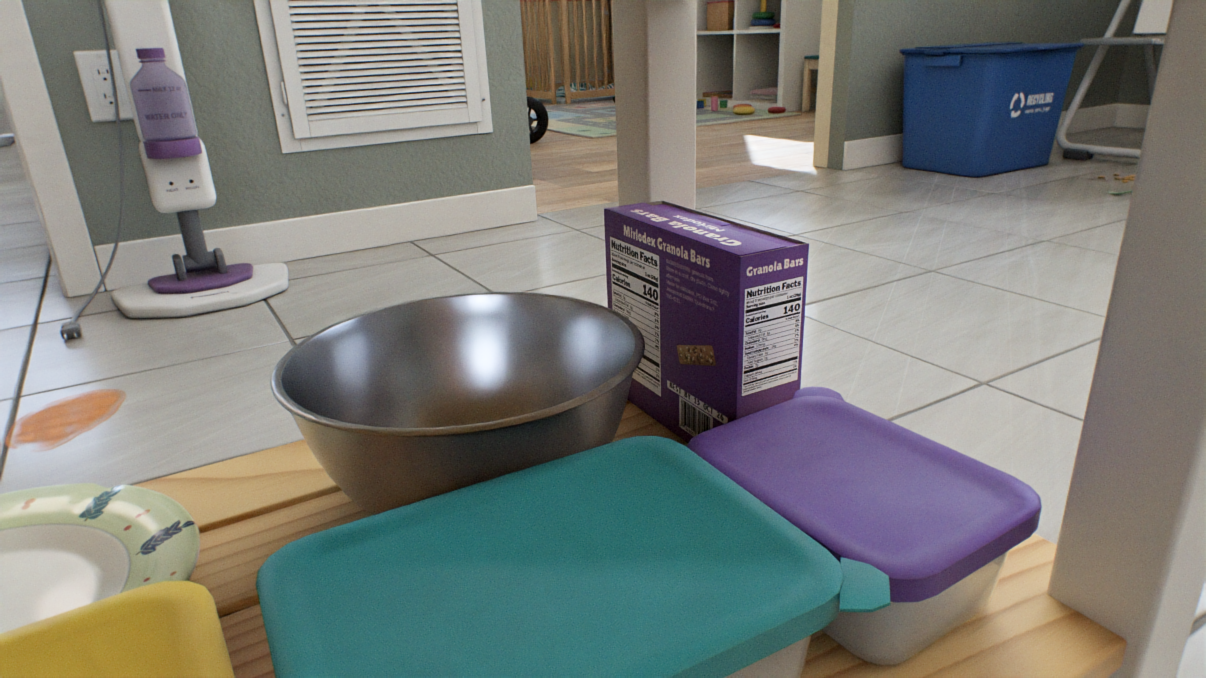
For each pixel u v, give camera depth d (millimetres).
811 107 4004
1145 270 293
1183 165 274
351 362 479
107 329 1233
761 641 246
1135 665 331
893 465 360
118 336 1200
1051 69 2122
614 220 522
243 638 351
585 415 375
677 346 486
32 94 1283
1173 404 295
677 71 548
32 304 1368
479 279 1412
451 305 517
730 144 2912
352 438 354
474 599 265
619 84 567
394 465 356
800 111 3917
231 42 1418
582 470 341
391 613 260
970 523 316
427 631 252
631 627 250
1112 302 306
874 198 1934
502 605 262
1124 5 2364
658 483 329
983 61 2015
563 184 2268
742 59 4142
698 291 453
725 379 448
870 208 1833
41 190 1328
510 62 1698
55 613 359
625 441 360
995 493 336
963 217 1720
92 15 1304
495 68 1685
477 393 521
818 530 313
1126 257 297
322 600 268
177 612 281
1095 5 2717
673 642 242
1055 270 1339
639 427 524
